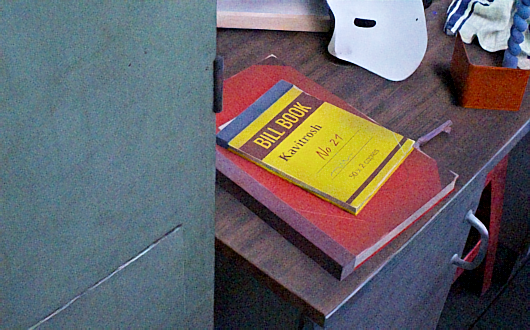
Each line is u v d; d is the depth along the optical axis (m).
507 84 1.020
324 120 0.984
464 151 0.987
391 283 0.989
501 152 0.994
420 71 1.114
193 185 0.751
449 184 0.919
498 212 1.571
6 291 0.627
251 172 0.932
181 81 0.665
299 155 0.937
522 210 1.617
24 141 0.567
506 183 1.620
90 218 0.662
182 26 0.634
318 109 1.000
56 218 0.631
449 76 1.106
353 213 0.875
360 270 0.845
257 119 0.986
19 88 0.541
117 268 0.724
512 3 1.199
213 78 0.696
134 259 0.733
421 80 1.099
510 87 1.023
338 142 0.953
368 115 1.042
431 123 1.029
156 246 0.749
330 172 0.913
